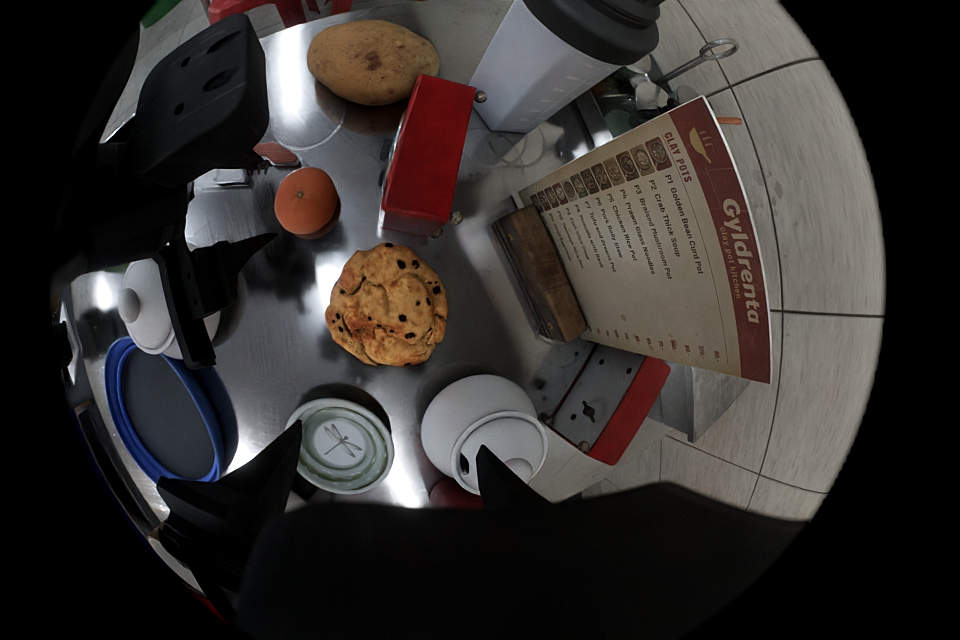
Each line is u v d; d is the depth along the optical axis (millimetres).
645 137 146
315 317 267
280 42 247
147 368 210
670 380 340
